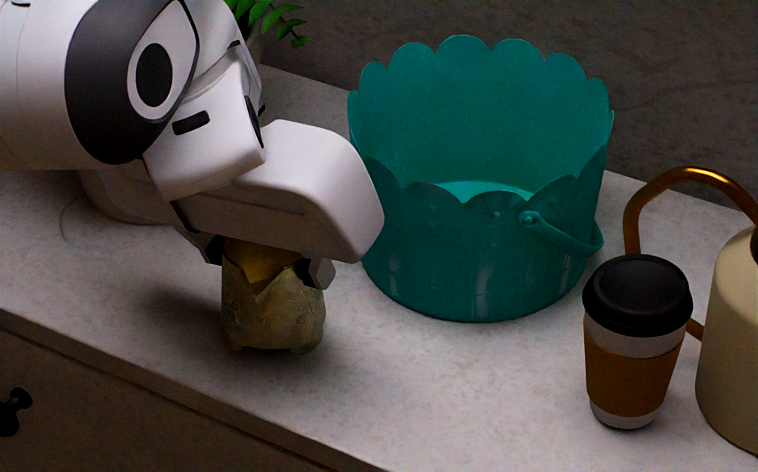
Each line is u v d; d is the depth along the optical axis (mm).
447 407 968
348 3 1237
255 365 1001
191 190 829
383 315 1039
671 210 1128
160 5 757
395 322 1033
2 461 1187
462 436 948
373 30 1239
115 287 1066
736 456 931
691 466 925
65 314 1044
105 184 985
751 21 1055
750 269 883
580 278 1067
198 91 842
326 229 887
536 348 1011
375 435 949
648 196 926
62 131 735
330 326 1031
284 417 963
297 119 1230
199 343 1019
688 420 956
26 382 1092
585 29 1130
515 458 932
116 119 740
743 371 899
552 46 1155
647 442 942
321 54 1285
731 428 931
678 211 1127
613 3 1105
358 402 973
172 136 833
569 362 1000
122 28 737
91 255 1095
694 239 1100
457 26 1192
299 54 1298
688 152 1146
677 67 1108
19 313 1046
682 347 1010
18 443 1150
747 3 1048
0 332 1071
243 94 843
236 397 978
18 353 1074
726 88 1096
